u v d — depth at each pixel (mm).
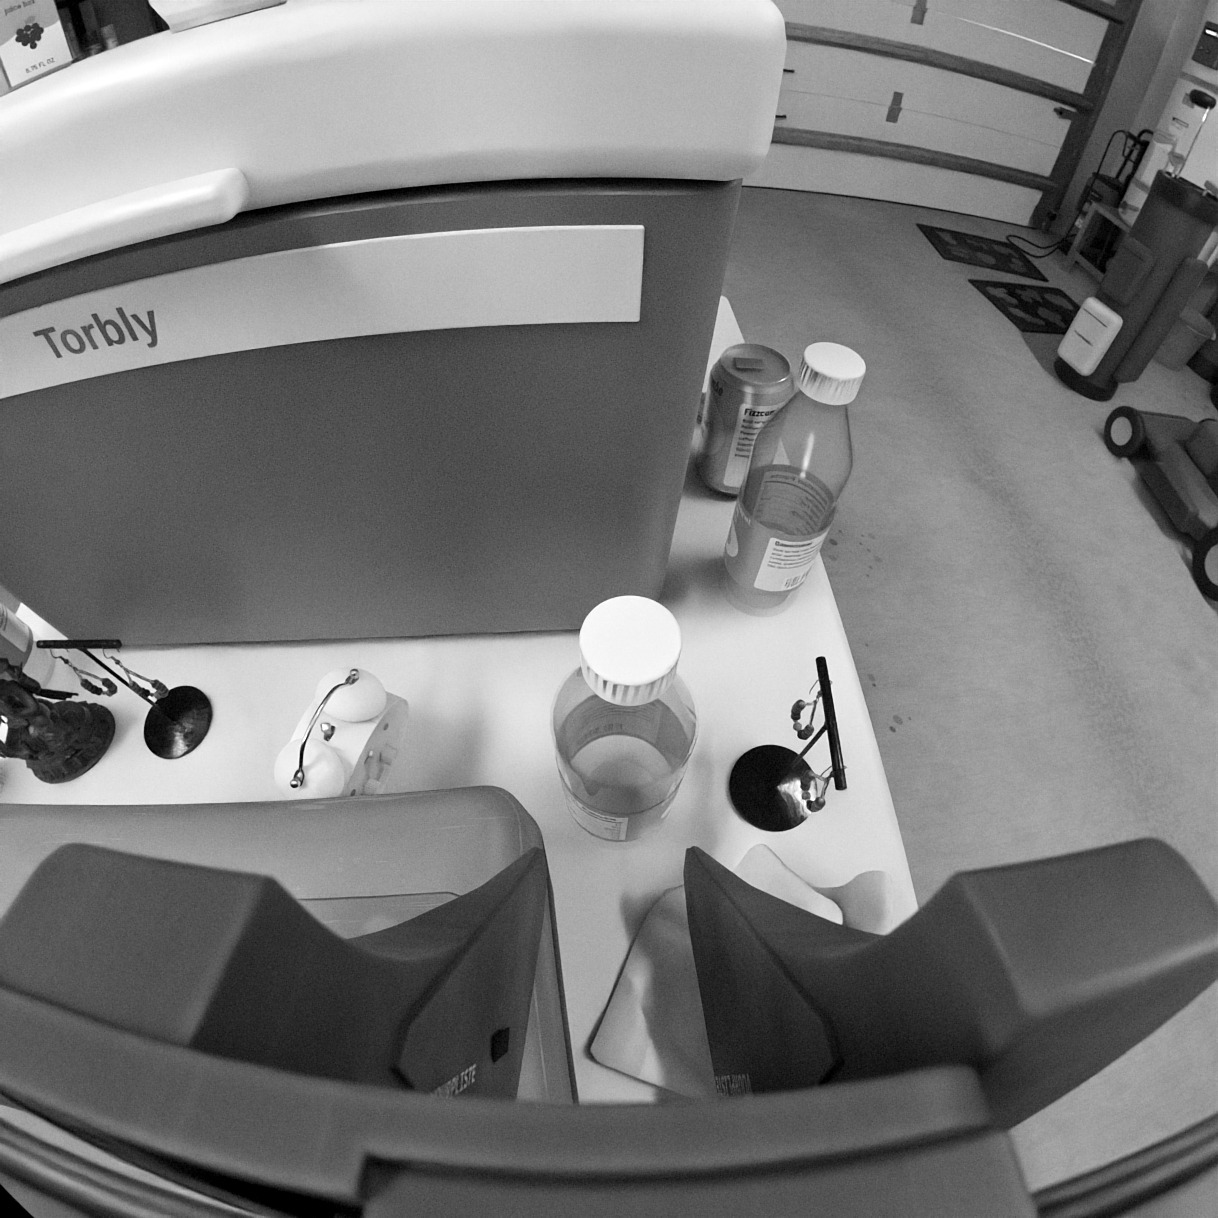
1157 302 1587
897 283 2346
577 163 166
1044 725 1191
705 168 170
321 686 292
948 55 2270
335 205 171
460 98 144
